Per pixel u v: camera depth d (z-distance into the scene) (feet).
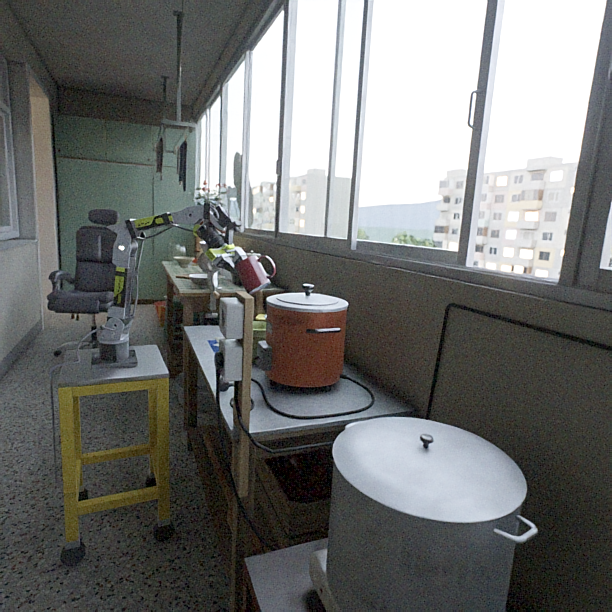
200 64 13.495
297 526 3.979
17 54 11.111
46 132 14.865
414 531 2.024
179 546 4.783
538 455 2.826
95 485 5.777
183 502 5.536
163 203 17.324
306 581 2.991
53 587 4.181
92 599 4.072
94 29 11.379
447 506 2.033
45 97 14.617
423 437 2.462
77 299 9.791
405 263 4.308
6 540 4.742
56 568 4.403
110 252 11.190
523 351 2.926
